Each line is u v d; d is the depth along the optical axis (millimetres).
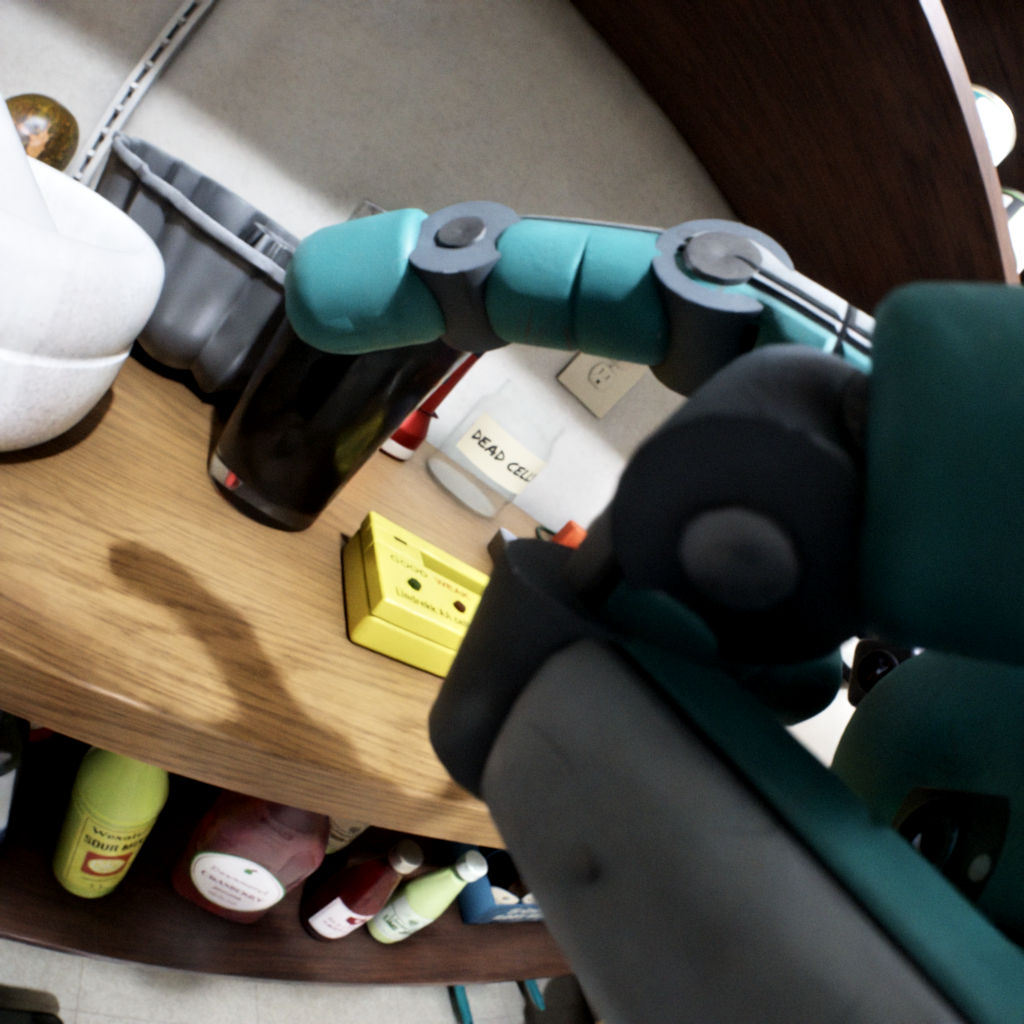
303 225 430
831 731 616
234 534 216
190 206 189
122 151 179
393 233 60
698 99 374
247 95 336
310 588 231
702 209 521
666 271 54
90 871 339
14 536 124
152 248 144
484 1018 987
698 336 56
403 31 338
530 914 758
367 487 368
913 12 158
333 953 528
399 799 185
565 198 483
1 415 113
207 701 146
